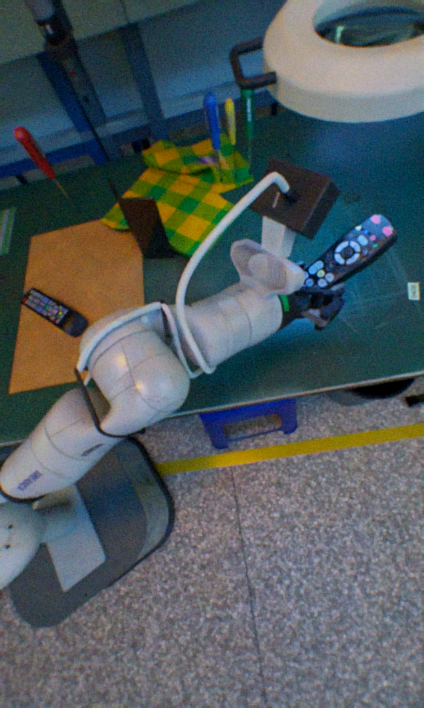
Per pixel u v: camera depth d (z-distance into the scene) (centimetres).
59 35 36.0
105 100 79.3
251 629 96.2
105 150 88.1
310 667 90.4
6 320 65.1
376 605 93.0
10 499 27.8
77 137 83.8
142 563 108.6
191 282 60.3
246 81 28.4
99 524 88.1
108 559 84.2
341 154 66.3
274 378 49.9
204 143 75.5
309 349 50.7
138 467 111.6
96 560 83.8
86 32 58.0
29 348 60.7
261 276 29.7
